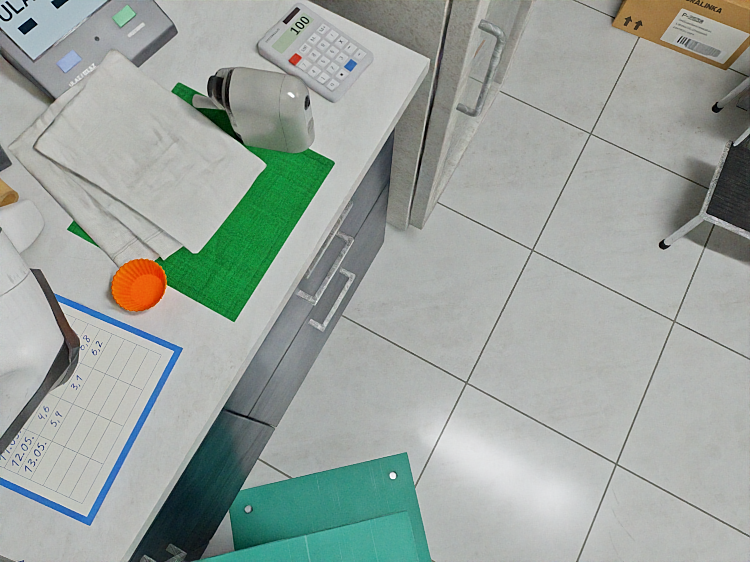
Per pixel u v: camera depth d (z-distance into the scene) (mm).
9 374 519
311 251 789
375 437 1593
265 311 764
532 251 1757
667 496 1568
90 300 763
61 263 776
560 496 1561
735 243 1779
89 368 734
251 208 804
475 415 1616
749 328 1704
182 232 781
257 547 807
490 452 1589
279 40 861
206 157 814
